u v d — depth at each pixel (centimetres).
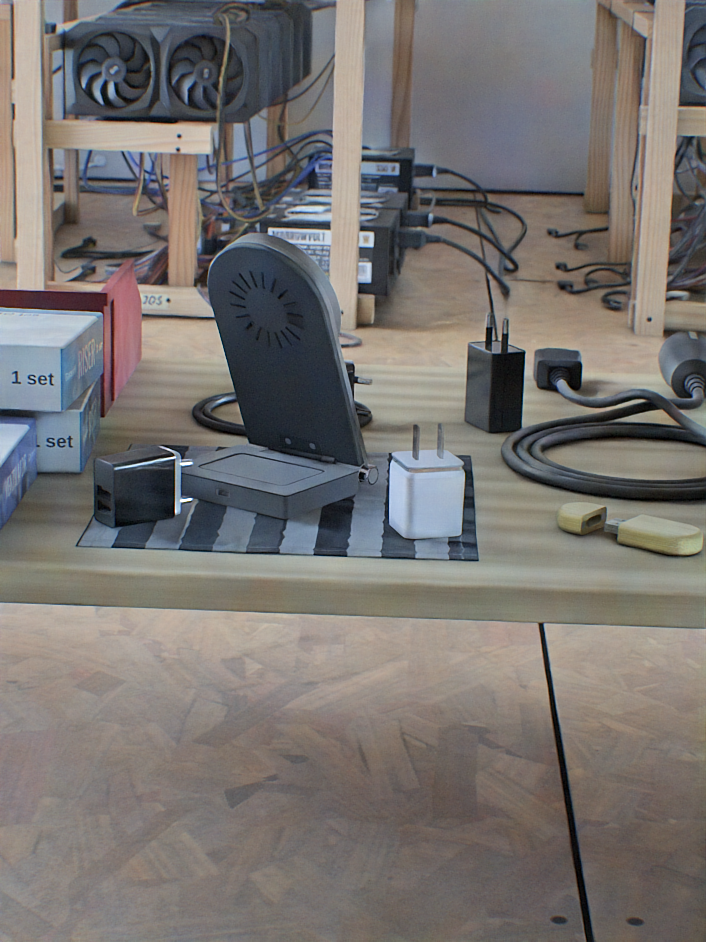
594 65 342.9
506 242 318.0
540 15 362.5
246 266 104.5
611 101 344.3
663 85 243.2
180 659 140.9
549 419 125.6
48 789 119.9
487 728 130.6
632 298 254.1
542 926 105.5
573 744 128.5
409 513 100.5
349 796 120.1
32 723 129.4
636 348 244.3
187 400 127.8
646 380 136.7
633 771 124.7
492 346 122.5
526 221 339.7
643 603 94.7
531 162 369.3
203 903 106.9
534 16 362.5
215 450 116.0
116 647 142.8
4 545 98.6
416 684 137.6
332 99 367.6
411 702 134.5
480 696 135.8
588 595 94.7
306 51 313.4
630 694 136.9
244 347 108.2
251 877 109.9
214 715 131.5
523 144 368.5
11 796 118.9
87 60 256.7
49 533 100.6
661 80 243.1
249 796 119.8
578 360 133.9
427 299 270.7
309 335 104.8
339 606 95.3
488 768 124.6
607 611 94.9
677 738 129.8
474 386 122.9
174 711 131.9
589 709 134.1
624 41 289.9
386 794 120.5
